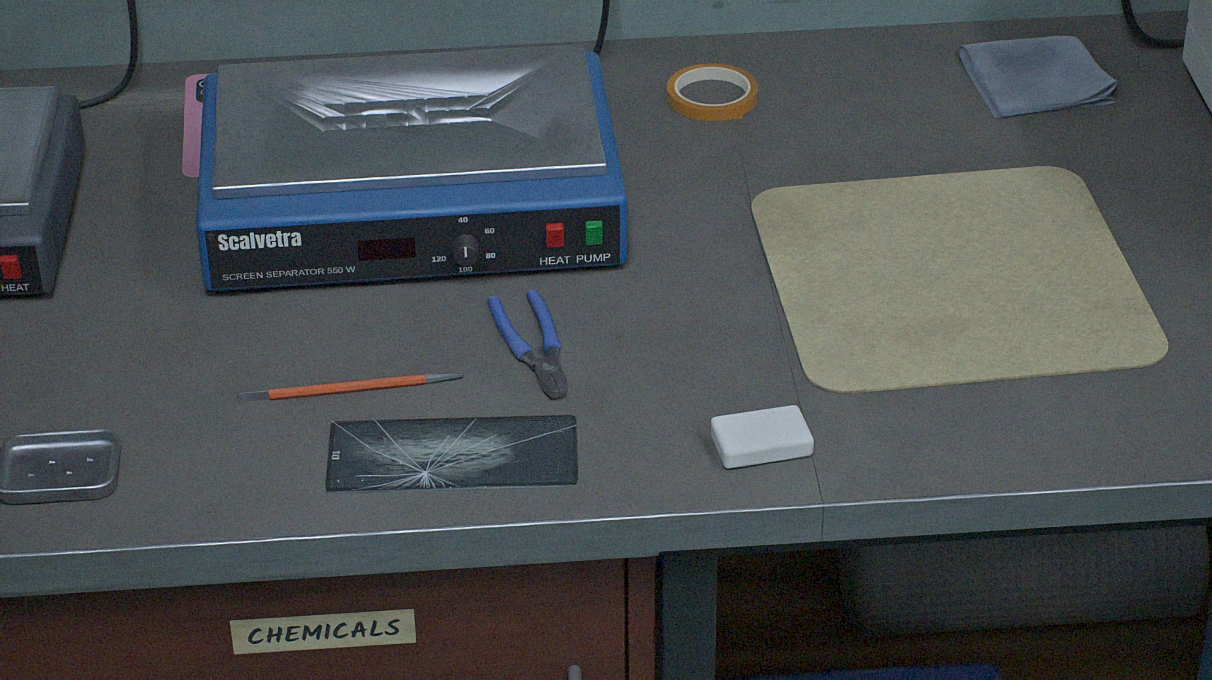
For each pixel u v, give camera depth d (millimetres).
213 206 1737
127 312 1748
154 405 1662
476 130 1795
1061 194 1852
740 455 1594
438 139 1786
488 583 1632
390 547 1562
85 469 1604
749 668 2226
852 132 1930
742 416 1620
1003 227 1817
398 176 1748
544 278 1776
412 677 1676
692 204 1851
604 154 1787
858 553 2208
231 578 1567
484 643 1663
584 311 1743
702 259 1793
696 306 1747
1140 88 1979
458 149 1775
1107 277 1765
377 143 1782
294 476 1601
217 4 2005
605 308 1746
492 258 1759
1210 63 1915
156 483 1597
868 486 1587
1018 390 1665
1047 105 1950
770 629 2267
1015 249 1794
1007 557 2185
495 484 1587
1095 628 2263
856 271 1774
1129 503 1592
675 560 1622
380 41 2037
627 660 1695
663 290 1763
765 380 1677
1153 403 1652
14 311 1751
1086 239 1804
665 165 1895
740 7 2046
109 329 1732
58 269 1792
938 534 1631
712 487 1588
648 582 1642
